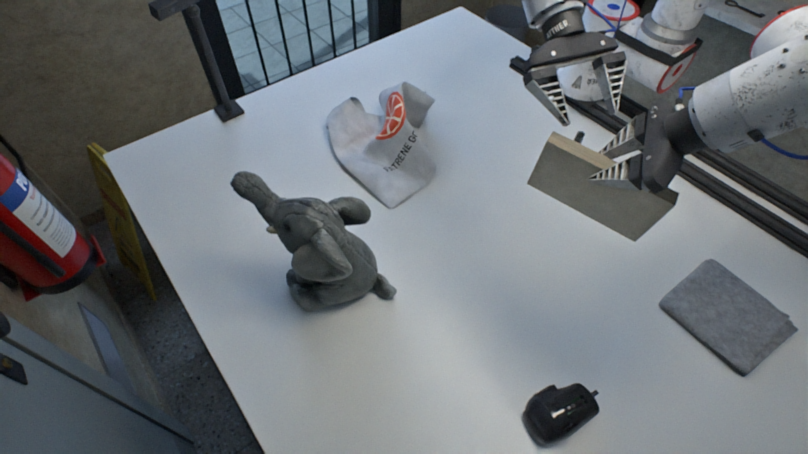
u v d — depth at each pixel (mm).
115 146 1902
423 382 764
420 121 1122
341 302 820
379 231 954
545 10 587
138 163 1068
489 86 1258
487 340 810
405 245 932
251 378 765
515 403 744
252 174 696
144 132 1942
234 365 779
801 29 490
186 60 1853
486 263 908
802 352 801
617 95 612
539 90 584
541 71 582
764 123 422
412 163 1039
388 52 1355
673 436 716
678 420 730
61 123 1711
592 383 765
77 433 825
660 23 930
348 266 705
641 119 559
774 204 1002
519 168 1068
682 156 502
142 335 1752
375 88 1249
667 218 981
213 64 1059
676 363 787
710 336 799
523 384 763
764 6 1680
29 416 713
